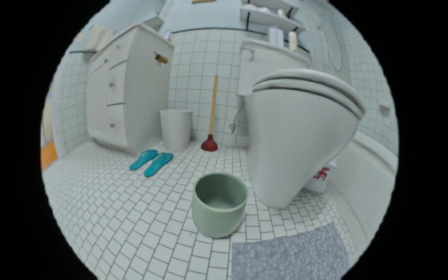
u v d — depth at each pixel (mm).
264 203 380
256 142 455
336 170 372
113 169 416
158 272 110
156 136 762
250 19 460
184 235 243
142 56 387
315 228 231
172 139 687
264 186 376
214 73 721
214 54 660
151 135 697
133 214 252
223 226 204
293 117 190
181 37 602
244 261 173
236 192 306
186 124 697
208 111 836
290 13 307
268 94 239
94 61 265
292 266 124
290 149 234
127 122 450
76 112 366
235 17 489
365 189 128
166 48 553
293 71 143
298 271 98
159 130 791
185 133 719
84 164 334
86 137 568
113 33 328
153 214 283
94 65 283
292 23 329
